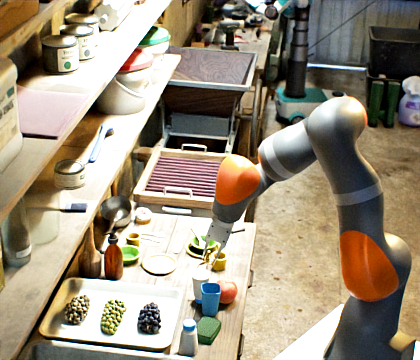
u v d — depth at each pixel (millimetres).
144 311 2363
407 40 6457
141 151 3616
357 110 2020
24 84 1972
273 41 7130
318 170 5292
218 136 3750
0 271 1668
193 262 2731
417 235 4539
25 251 1762
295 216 4690
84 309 2378
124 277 2629
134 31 2457
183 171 3340
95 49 2267
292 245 4381
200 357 2268
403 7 7086
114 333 2333
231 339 2349
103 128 2440
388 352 2142
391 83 5984
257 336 3623
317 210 4770
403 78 6595
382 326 2135
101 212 2920
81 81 2010
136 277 2632
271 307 3835
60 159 2310
